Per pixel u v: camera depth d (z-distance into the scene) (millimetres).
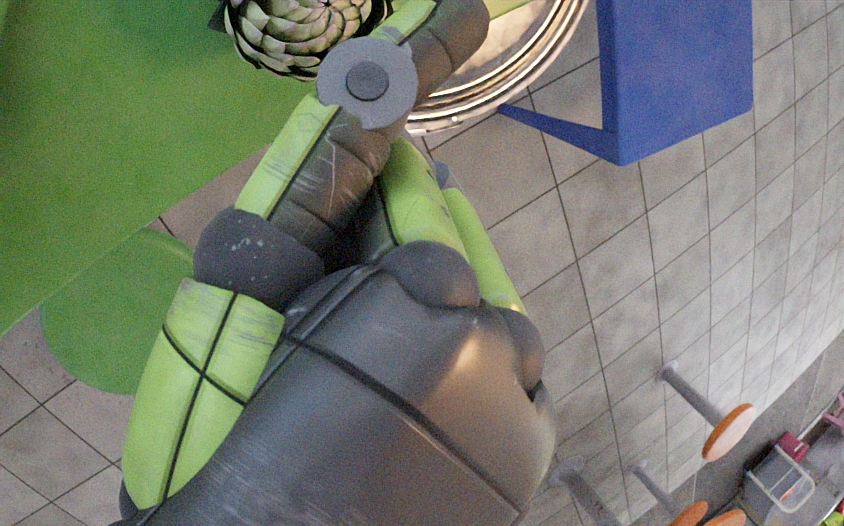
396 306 82
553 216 1675
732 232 2146
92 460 1420
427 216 94
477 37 101
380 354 80
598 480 2726
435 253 88
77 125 378
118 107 387
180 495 76
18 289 414
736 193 2032
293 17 298
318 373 79
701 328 2404
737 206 2076
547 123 1241
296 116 93
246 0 303
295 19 299
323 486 76
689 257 2085
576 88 1481
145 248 758
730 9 989
